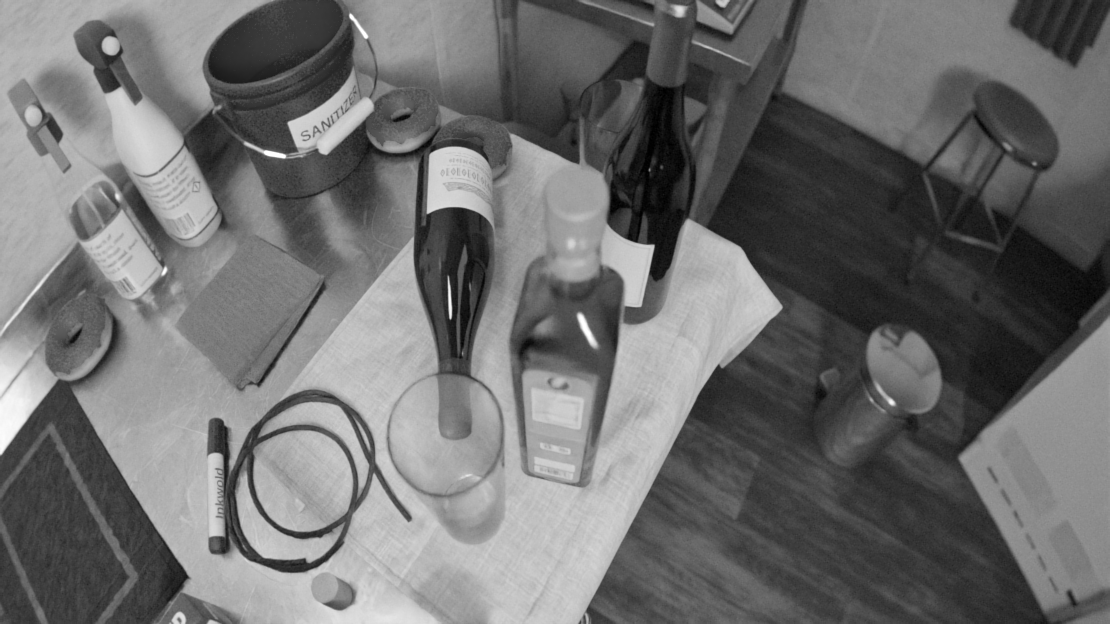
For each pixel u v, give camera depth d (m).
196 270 0.626
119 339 0.577
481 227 0.548
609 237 0.489
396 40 0.997
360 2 0.875
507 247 0.629
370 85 0.796
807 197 1.911
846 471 1.397
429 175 0.571
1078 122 1.449
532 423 0.398
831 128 2.119
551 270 0.296
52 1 0.441
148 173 0.537
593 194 0.264
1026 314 1.642
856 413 1.246
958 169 1.922
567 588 0.445
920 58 1.760
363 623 0.432
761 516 1.350
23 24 0.421
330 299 0.599
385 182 0.688
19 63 0.436
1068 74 1.381
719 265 0.609
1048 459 1.065
